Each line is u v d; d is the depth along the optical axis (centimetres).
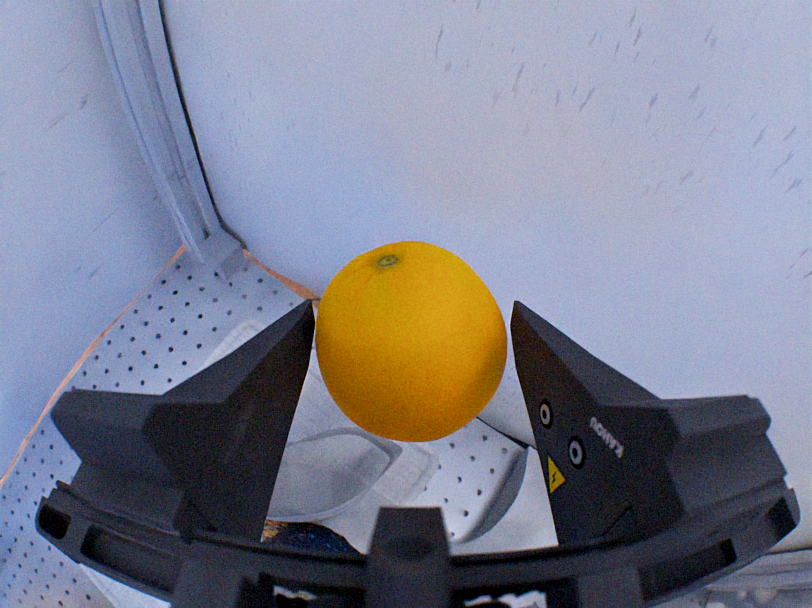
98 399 5.3
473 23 12.0
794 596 16.0
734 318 13.6
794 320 11.2
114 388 35.2
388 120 18.5
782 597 17.7
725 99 8.3
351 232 28.9
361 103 18.7
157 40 20.4
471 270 12.1
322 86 19.5
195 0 17.4
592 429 7.4
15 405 27.0
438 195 20.6
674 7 7.5
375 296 10.5
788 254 9.7
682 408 5.0
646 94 10.6
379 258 11.8
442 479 36.3
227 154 30.4
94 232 29.9
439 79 14.9
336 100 19.7
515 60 12.6
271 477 9.7
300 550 5.9
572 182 15.8
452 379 10.4
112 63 20.0
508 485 36.3
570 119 13.5
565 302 20.9
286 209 32.9
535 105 13.9
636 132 12.0
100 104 22.8
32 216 21.9
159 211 37.6
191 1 17.6
